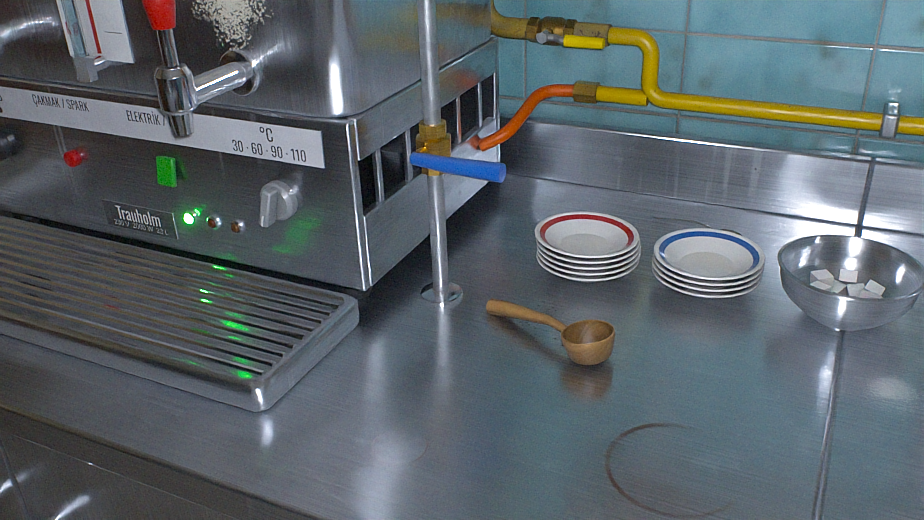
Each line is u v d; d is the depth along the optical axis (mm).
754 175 988
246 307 835
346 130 730
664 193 1048
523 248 942
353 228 776
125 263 877
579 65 1043
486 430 668
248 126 775
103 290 875
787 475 612
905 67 888
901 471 612
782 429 657
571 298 843
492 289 864
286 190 782
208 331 798
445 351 767
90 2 792
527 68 1075
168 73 667
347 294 848
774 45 934
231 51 740
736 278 794
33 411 708
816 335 771
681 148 1012
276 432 674
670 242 869
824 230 957
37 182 952
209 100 784
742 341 766
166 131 824
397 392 715
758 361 738
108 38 803
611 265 835
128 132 848
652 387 710
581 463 631
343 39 706
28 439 723
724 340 768
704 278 795
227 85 725
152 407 708
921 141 913
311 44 706
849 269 827
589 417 678
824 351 748
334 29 699
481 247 947
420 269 906
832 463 622
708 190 1021
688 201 1038
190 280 843
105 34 802
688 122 1015
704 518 578
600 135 1050
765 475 613
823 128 951
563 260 846
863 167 931
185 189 851
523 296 849
